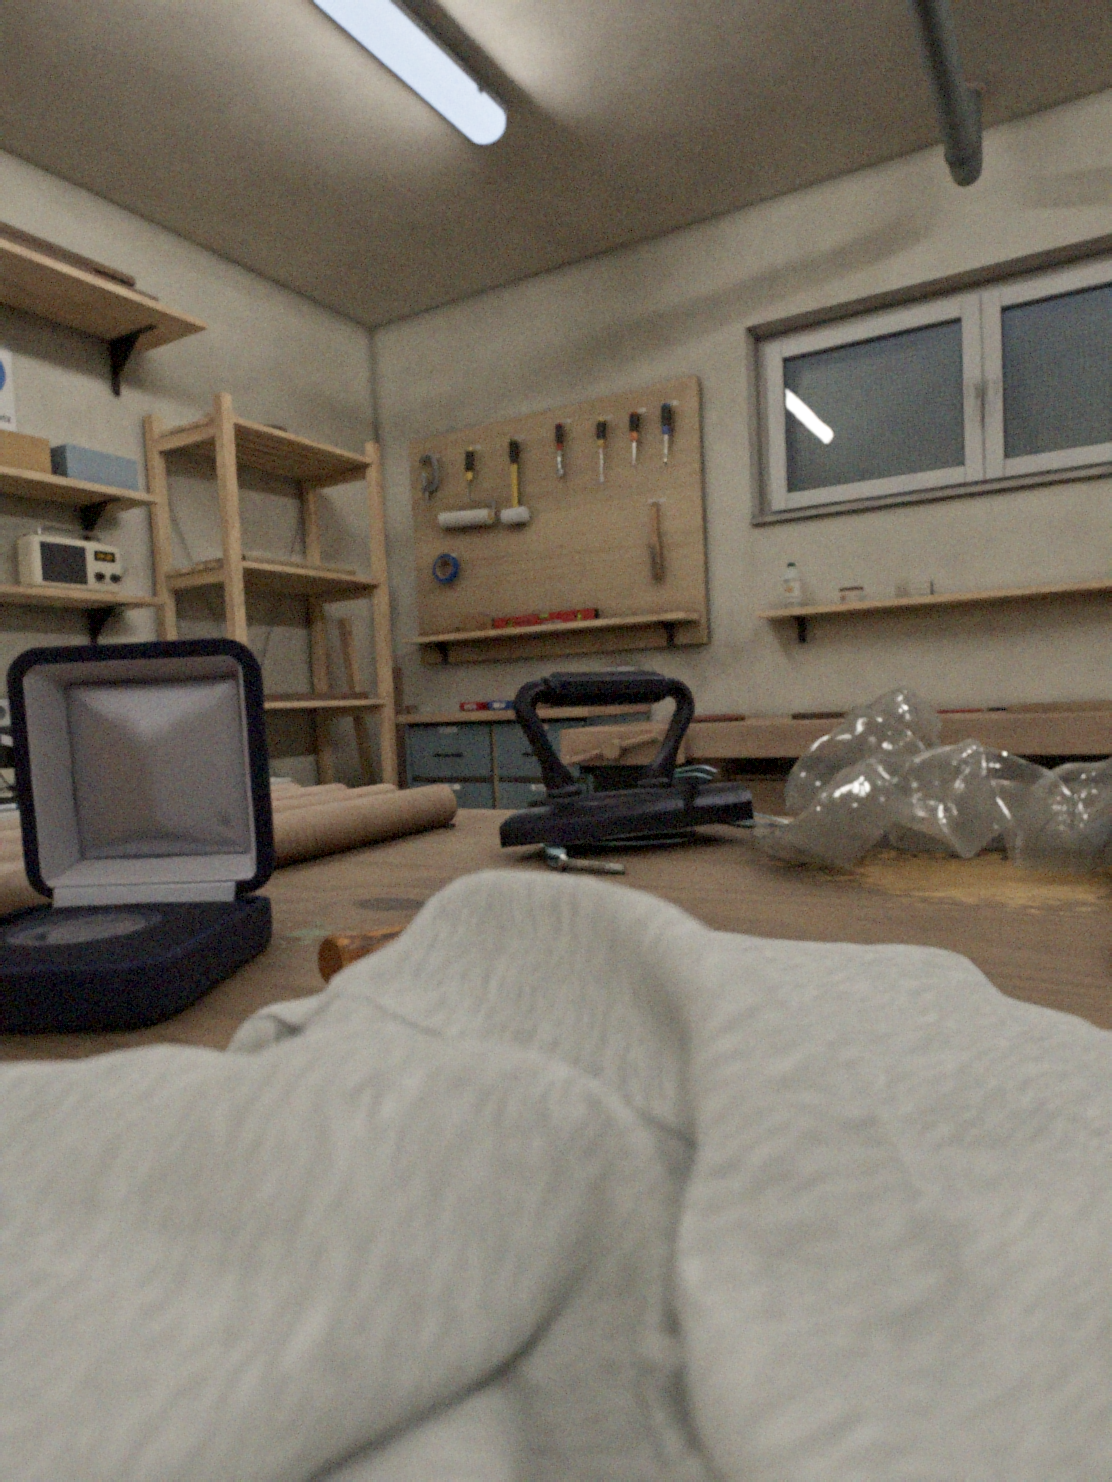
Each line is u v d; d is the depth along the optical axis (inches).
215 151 100.61
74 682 14.39
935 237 106.37
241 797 14.42
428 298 139.12
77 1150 4.47
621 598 128.12
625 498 126.80
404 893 17.44
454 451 140.84
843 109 98.34
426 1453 3.23
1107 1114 5.86
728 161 106.96
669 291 123.22
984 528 105.78
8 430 91.64
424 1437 3.35
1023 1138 5.75
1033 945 12.12
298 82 90.23
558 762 20.98
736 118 99.04
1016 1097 6.03
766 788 98.69
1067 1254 3.75
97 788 14.38
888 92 95.87
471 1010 5.96
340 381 143.24
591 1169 4.09
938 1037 6.73
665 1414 3.71
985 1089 6.13
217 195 109.10
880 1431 2.77
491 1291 3.73
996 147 102.63
